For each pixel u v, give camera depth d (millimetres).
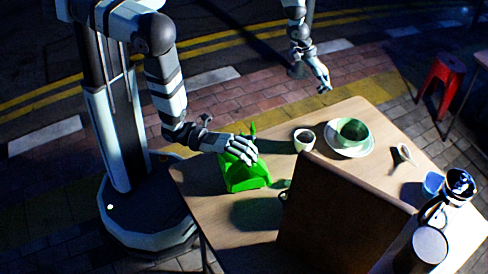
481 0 3602
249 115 2363
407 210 572
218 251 870
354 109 1292
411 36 3478
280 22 3340
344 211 663
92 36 1006
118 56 1153
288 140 1157
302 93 2566
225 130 2249
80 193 1832
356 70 2850
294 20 1021
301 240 809
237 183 960
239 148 833
